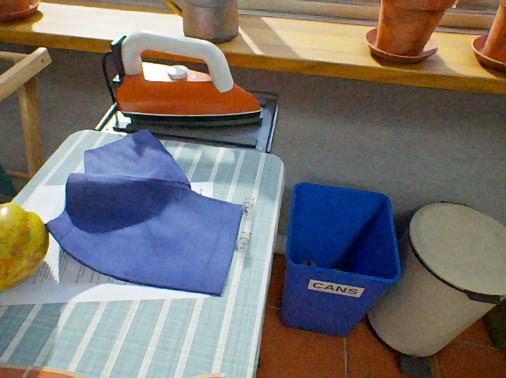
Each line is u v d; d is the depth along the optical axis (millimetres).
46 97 1087
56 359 334
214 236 435
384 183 1091
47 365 330
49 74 1021
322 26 755
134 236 432
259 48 671
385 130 953
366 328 1235
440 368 1148
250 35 713
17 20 741
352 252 1283
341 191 1088
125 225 444
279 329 1227
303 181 1148
